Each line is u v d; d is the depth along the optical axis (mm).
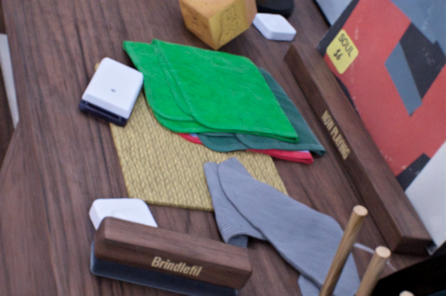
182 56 809
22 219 656
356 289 653
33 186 627
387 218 744
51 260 561
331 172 796
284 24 987
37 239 597
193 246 572
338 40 927
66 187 620
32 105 680
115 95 713
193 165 704
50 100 696
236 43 923
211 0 859
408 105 812
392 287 486
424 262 471
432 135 776
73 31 797
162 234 568
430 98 790
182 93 760
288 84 899
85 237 588
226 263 574
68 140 665
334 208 750
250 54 917
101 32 818
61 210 599
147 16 884
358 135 828
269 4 1004
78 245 579
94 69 761
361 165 789
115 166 664
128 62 795
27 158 654
